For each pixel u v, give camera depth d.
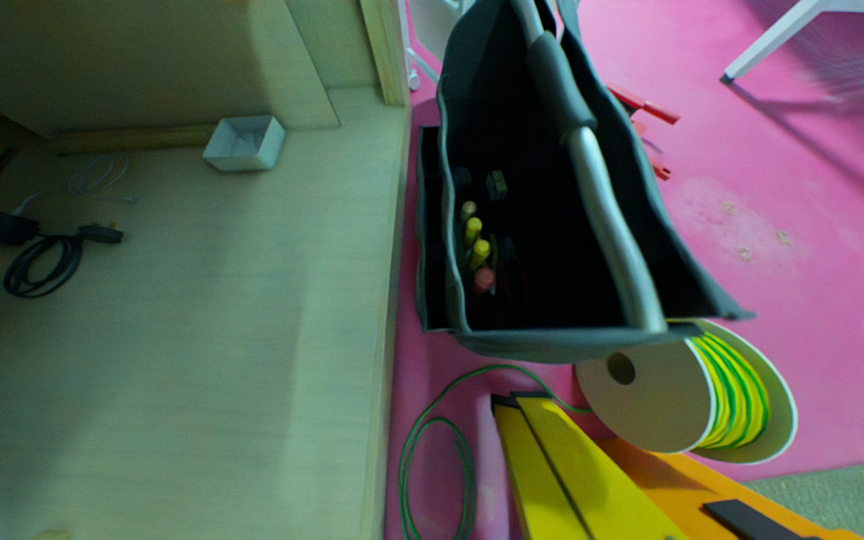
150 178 0.466
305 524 0.262
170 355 0.336
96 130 0.490
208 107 0.447
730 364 0.210
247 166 0.447
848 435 0.337
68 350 0.342
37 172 0.487
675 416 0.212
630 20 0.786
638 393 0.257
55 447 0.295
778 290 0.424
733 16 0.790
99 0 0.298
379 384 0.316
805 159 0.540
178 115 0.462
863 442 0.333
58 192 0.462
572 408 0.358
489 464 0.345
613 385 0.297
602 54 0.711
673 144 0.565
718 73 0.668
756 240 0.463
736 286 0.430
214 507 0.269
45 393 0.320
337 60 0.490
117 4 0.302
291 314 0.354
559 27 0.774
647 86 0.649
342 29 0.434
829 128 0.577
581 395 0.374
